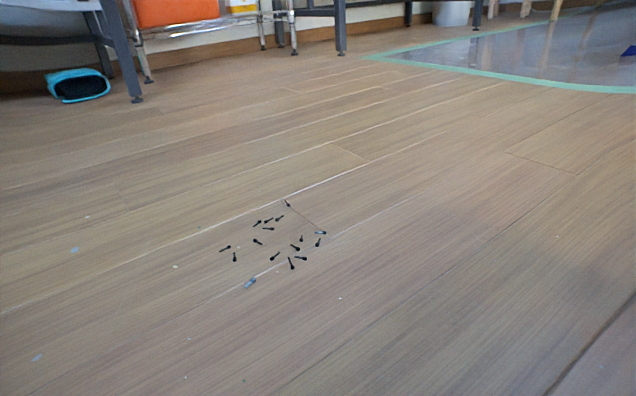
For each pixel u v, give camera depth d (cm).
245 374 23.1
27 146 67.2
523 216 36.1
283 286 29.9
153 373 23.5
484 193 40.3
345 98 79.5
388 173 46.4
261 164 51.8
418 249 32.7
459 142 53.4
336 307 27.5
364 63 113.6
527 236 33.1
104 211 43.1
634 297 26.5
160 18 110.0
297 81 98.1
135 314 28.3
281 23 155.0
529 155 47.9
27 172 55.9
